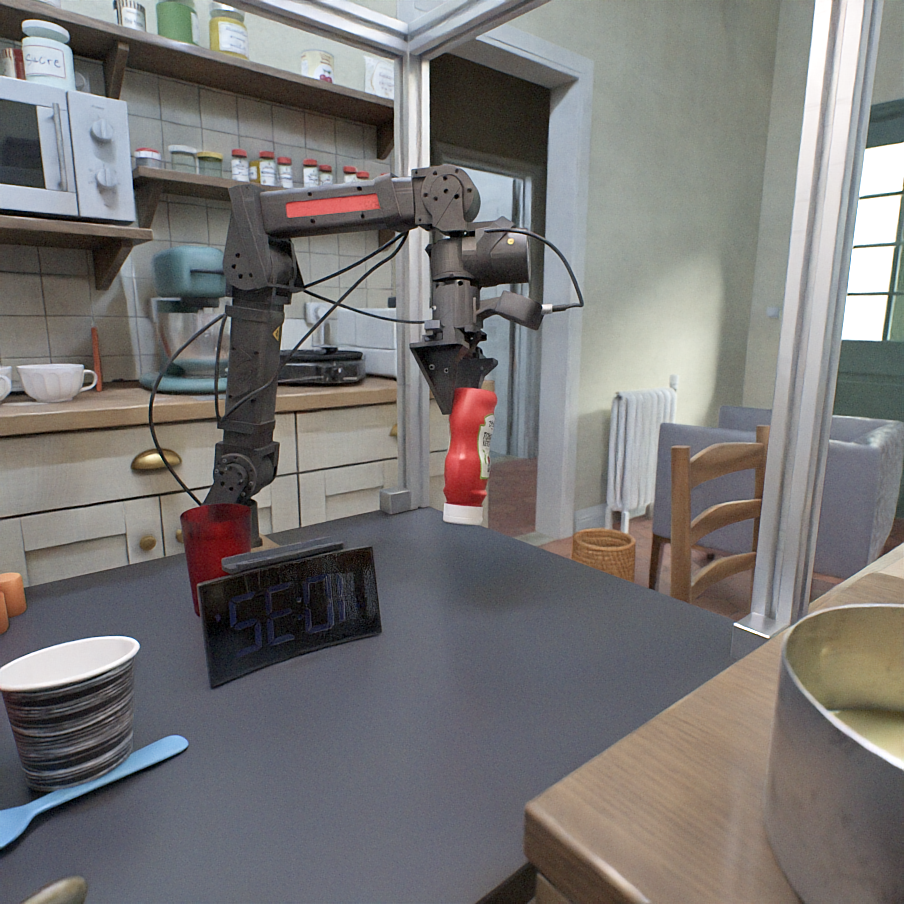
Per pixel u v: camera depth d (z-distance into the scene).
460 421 0.692
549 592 0.756
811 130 0.543
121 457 1.324
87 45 1.548
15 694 0.408
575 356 3.024
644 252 3.266
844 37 0.517
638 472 3.211
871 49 0.525
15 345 1.623
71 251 1.670
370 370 1.973
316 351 1.773
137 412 1.313
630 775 0.318
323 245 2.121
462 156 4.178
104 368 1.761
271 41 1.921
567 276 2.938
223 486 0.801
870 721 0.323
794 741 0.251
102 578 0.779
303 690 0.551
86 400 1.378
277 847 0.388
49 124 1.307
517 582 0.784
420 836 0.397
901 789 0.205
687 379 3.718
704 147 3.464
